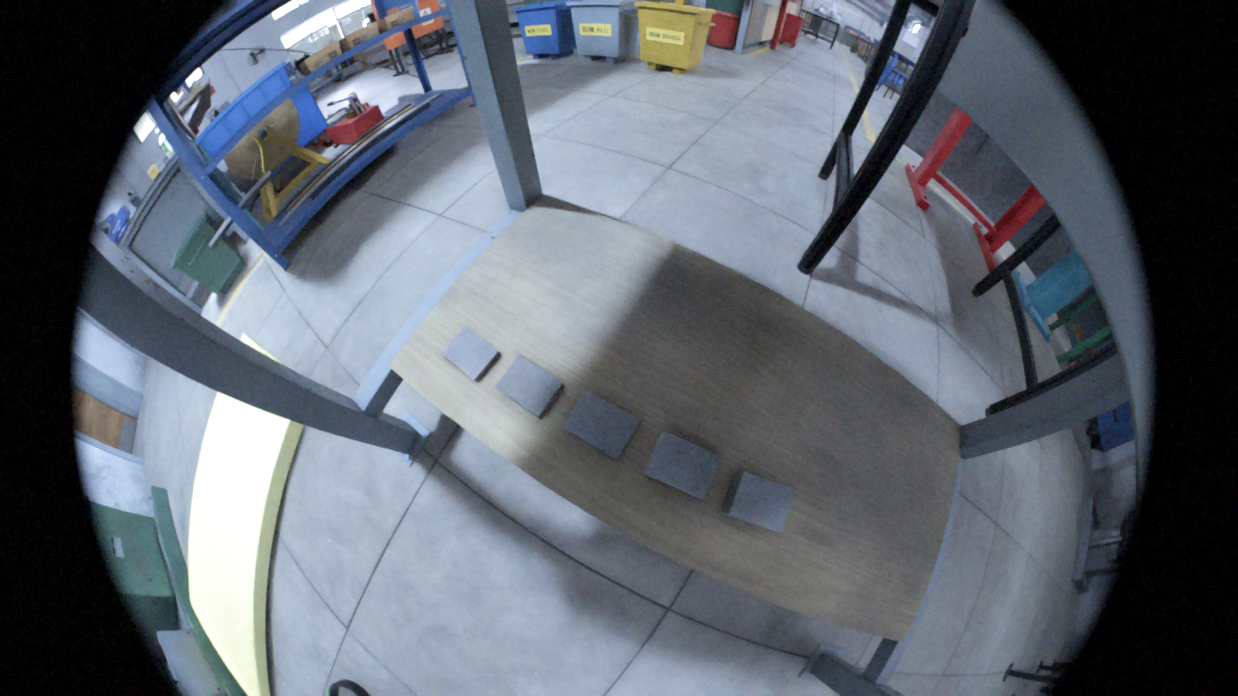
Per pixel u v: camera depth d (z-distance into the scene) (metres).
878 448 0.341
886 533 0.297
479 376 0.375
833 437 0.350
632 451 0.349
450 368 0.385
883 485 0.322
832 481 0.329
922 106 0.202
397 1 0.436
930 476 0.320
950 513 0.308
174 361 0.087
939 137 0.653
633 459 0.345
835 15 2.721
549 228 0.471
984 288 0.645
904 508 0.307
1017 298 0.445
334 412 0.322
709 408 0.366
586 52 1.257
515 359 0.372
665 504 0.327
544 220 0.478
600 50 1.218
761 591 0.286
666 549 0.309
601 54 1.244
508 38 0.231
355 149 0.841
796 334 0.402
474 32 0.199
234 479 0.414
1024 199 0.450
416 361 0.389
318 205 0.740
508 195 0.485
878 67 0.385
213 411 0.479
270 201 0.764
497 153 0.397
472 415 0.363
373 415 0.404
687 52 1.052
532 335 0.401
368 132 0.909
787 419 0.360
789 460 0.341
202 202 0.476
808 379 0.378
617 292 0.424
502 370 0.383
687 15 0.837
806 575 0.289
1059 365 0.597
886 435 0.347
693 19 0.848
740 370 0.383
